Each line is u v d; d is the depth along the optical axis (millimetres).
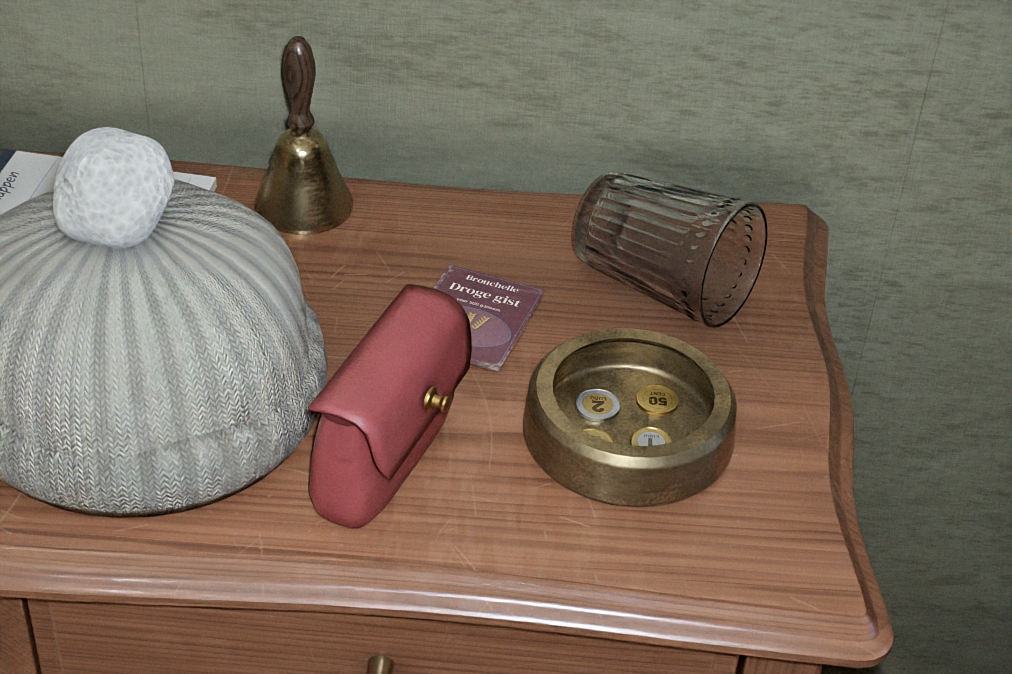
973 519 1357
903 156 1139
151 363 820
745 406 962
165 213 858
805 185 1159
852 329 1238
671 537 878
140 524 866
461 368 903
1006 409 1279
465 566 855
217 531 865
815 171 1151
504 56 1108
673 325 1017
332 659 905
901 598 1422
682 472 882
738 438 941
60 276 823
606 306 1028
